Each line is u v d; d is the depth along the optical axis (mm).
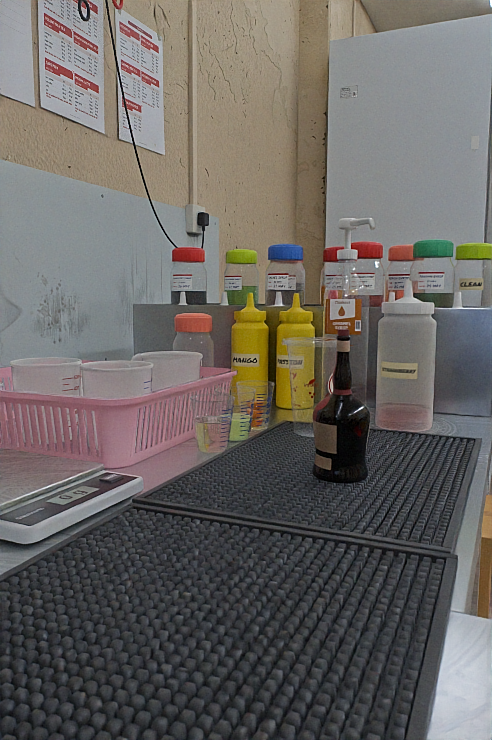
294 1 2645
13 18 1208
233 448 803
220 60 2037
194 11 1834
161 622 377
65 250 1381
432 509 593
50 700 303
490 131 2377
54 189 1338
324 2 2662
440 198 2467
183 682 324
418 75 2450
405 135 2494
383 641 358
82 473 637
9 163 1217
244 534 520
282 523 539
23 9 1231
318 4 2673
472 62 2367
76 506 559
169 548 489
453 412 1099
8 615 388
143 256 1671
